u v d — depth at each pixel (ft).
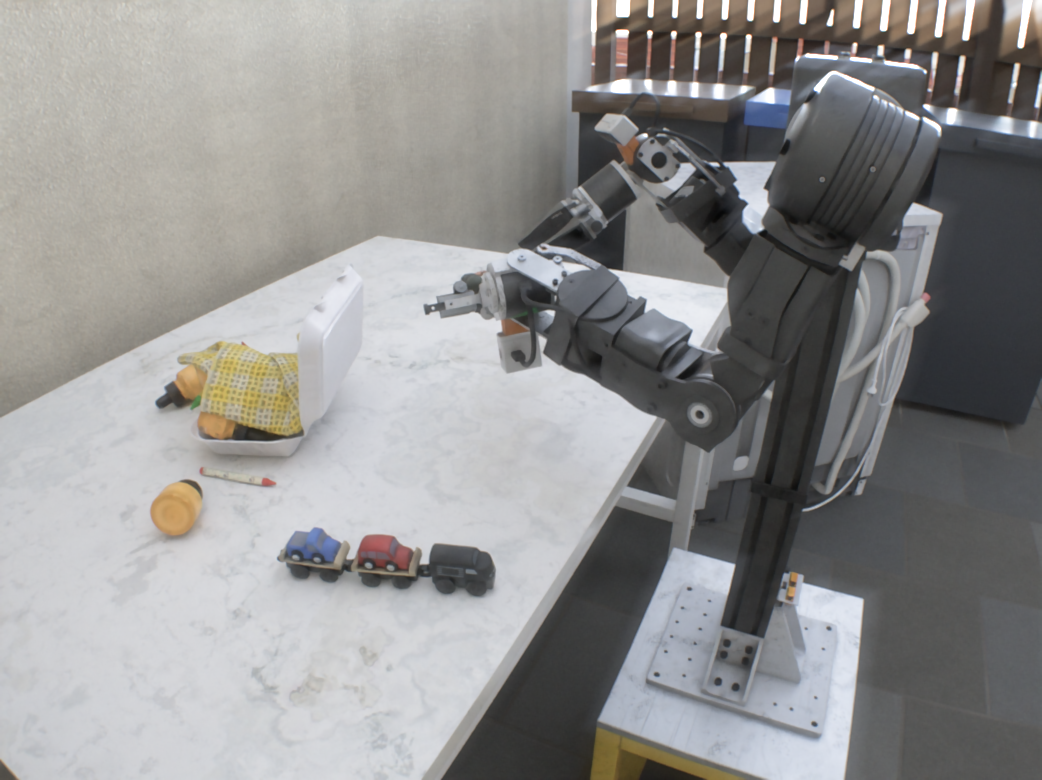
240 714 1.674
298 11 4.548
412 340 3.715
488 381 3.287
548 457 2.718
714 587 3.343
